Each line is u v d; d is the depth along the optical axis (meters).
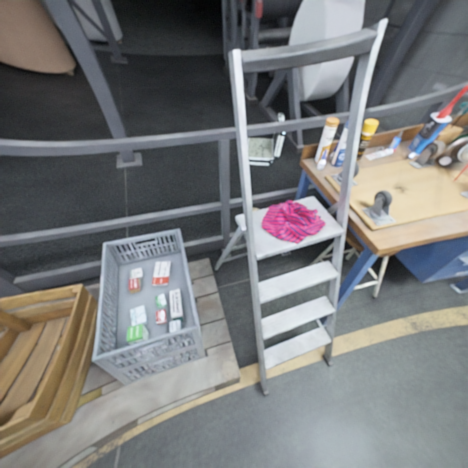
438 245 1.466
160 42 5.894
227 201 1.605
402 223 1.104
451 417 1.453
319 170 1.383
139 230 2.201
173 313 1.246
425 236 1.077
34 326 1.504
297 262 2.020
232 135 1.293
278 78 3.253
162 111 3.769
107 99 2.383
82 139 3.146
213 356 1.406
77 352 1.258
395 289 1.890
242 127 0.738
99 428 1.229
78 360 1.265
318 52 0.718
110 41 4.779
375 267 2.014
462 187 1.257
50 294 1.341
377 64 3.541
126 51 5.322
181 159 2.960
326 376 1.493
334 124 1.244
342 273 1.965
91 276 1.751
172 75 4.736
